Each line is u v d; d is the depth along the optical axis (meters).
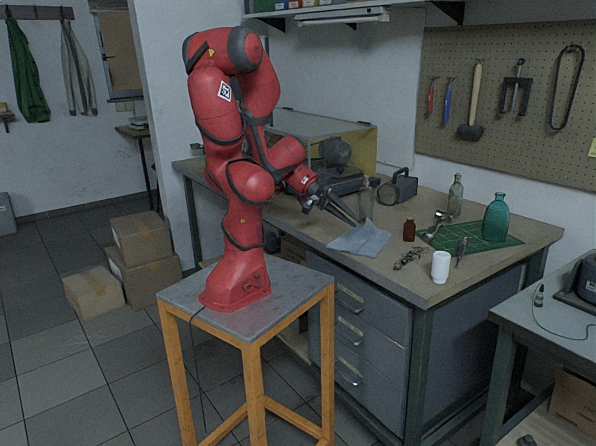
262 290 1.292
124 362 2.243
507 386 1.294
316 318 1.749
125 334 2.457
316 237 1.570
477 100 1.726
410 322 1.331
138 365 2.220
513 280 1.659
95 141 4.152
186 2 2.465
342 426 1.843
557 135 1.521
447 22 1.775
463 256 1.410
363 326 1.505
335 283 1.576
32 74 3.596
